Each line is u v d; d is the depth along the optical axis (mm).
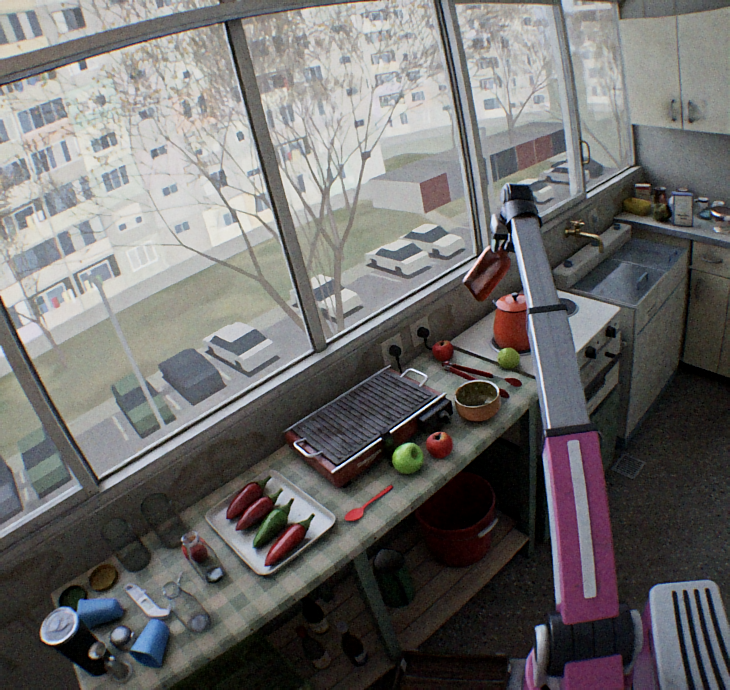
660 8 2139
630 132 2651
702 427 2264
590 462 891
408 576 1692
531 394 1495
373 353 1680
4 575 1050
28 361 1065
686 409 2406
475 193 1876
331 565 1123
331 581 1859
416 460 1293
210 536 1259
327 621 1667
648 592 1631
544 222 2153
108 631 1016
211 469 1400
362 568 1246
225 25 1138
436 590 1749
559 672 723
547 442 934
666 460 2166
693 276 2326
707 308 2332
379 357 1702
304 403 1553
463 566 1807
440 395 1455
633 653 694
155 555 1223
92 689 882
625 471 2188
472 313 1955
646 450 2259
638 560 1770
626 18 2306
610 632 714
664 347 2309
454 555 1766
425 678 1363
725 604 1476
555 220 2193
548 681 792
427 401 1440
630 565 1763
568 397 976
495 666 1333
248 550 1196
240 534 1247
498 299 1732
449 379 1647
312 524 1238
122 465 1288
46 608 1141
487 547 1823
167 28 1003
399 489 1289
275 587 1091
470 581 1750
